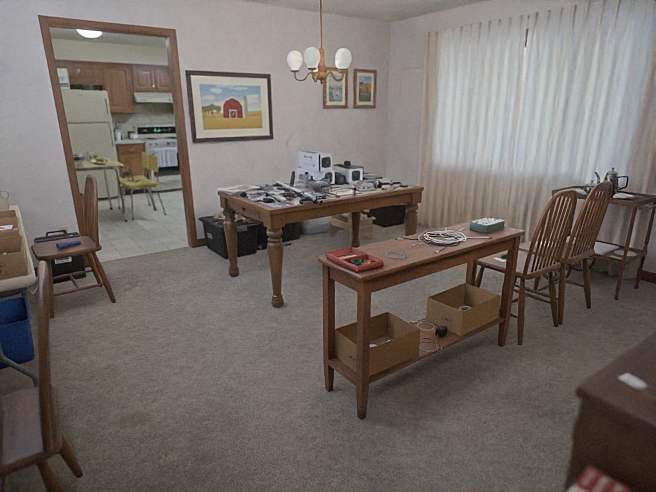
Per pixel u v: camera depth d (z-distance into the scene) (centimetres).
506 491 169.5
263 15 454.0
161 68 765.2
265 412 213.6
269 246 309.7
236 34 442.5
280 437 197.3
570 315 311.9
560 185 404.0
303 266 411.8
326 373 225.7
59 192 385.8
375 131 579.1
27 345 255.3
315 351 266.8
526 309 321.7
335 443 193.5
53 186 382.1
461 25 471.5
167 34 405.0
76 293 354.1
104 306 330.1
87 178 333.4
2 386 235.8
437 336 240.1
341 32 512.9
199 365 253.2
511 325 297.7
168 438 197.4
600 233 388.5
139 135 792.4
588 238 298.0
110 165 553.4
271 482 173.6
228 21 434.9
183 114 429.7
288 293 351.3
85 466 182.6
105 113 692.6
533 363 253.8
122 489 171.5
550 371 246.0
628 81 351.6
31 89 357.4
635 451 85.3
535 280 349.3
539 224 251.7
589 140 375.6
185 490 170.7
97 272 360.1
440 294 265.2
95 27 371.7
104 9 373.2
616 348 269.1
